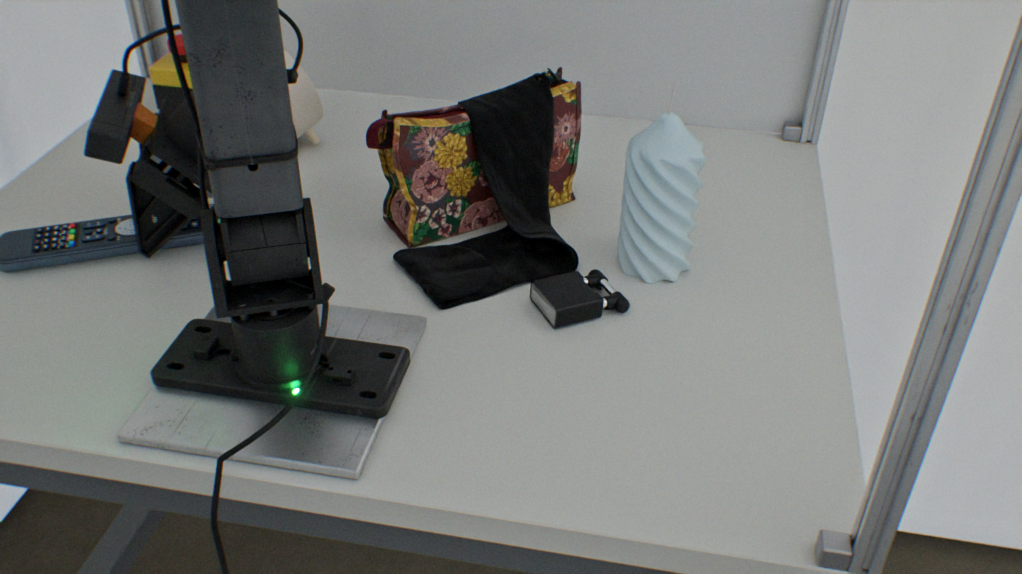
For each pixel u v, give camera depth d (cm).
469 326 82.0
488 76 116.1
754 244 93.4
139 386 75.0
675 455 70.0
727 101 112.2
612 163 106.4
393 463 68.8
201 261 89.3
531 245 91.6
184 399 72.6
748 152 109.2
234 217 67.0
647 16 108.3
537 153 93.0
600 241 93.3
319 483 67.1
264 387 71.8
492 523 65.4
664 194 82.4
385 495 66.3
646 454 70.0
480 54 114.7
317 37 117.4
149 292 85.1
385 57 117.3
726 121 113.7
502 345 80.0
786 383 76.7
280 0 115.6
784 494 67.1
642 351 79.7
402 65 117.4
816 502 66.5
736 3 105.6
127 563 124.8
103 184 100.6
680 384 76.4
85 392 74.3
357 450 68.6
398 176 87.6
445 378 76.4
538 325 82.3
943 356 51.4
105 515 156.5
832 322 83.4
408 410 73.3
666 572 66.4
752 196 101.0
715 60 109.7
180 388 73.4
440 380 76.2
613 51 111.4
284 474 67.7
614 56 111.7
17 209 96.2
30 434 70.5
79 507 157.7
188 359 74.9
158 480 69.6
